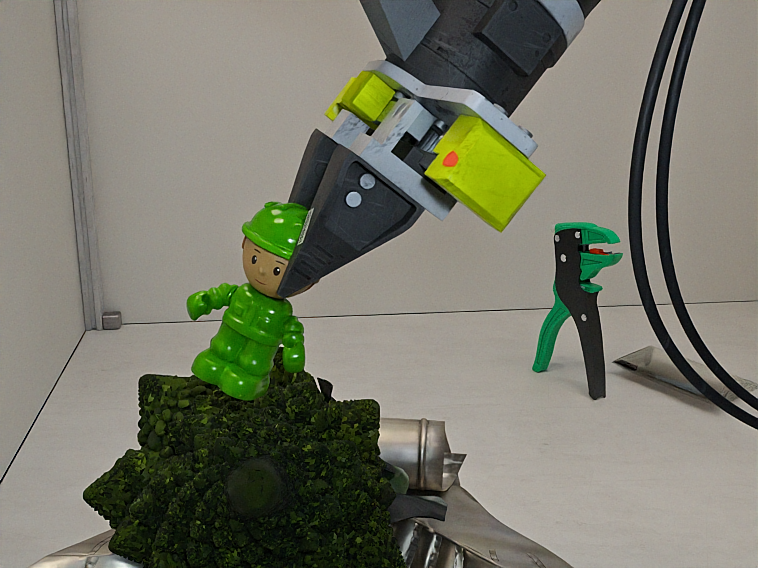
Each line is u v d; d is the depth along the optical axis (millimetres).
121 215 888
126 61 840
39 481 589
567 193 981
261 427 359
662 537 540
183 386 393
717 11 946
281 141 896
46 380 726
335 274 956
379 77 301
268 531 339
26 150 681
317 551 363
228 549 343
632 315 1006
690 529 550
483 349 876
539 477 613
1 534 524
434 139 299
